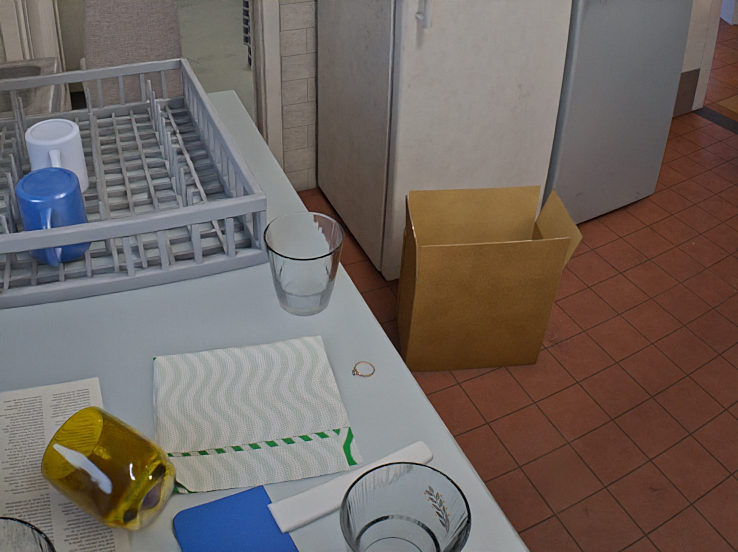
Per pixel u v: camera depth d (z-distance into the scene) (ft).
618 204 6.625
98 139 3.273
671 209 6.661
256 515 1.239
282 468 1.388
